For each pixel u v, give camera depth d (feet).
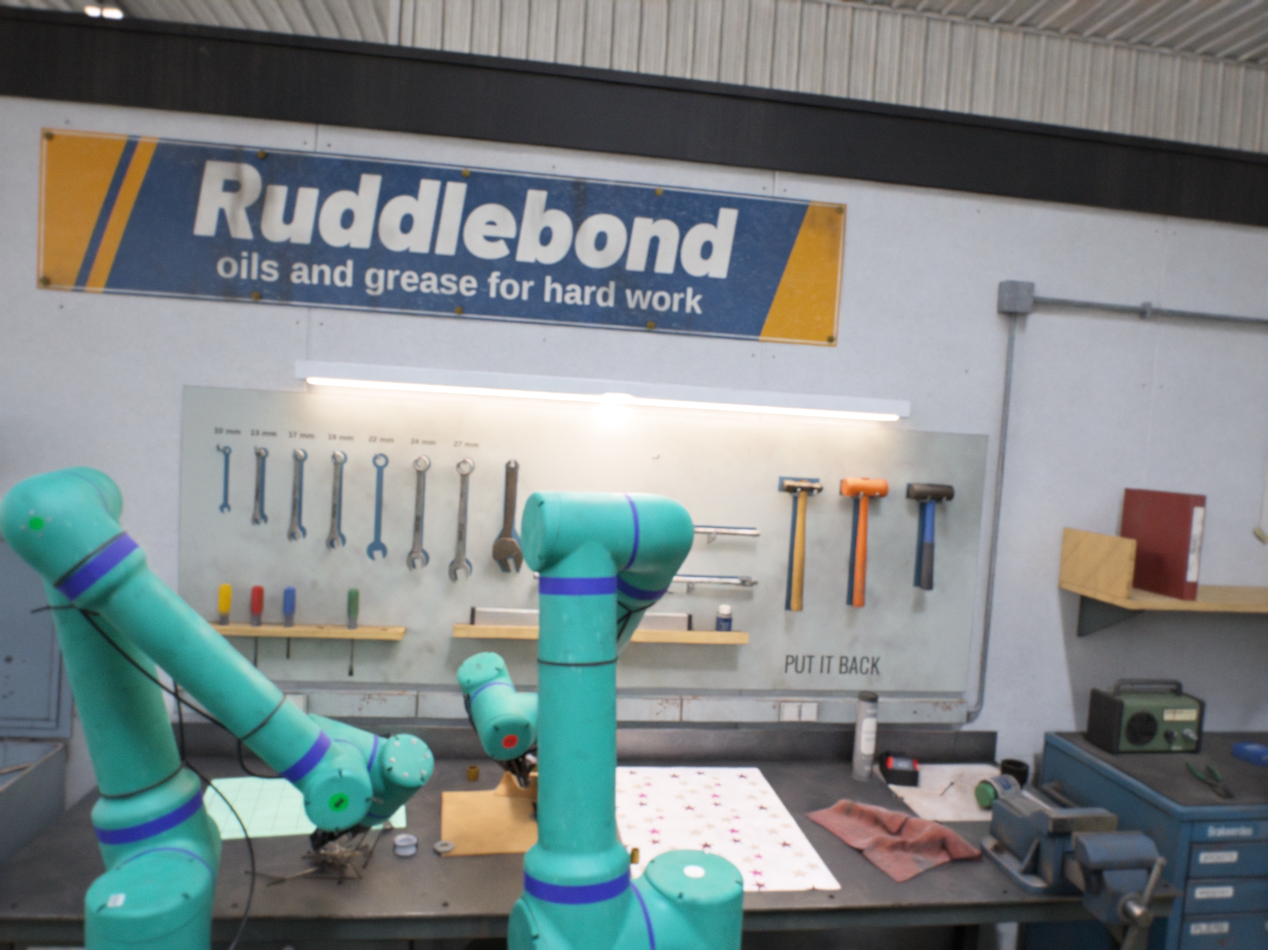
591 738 3.837
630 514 4.011
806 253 7.506
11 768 6.399
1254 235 8.106
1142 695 7.544
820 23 22.889
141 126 6.707
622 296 7.307
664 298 7.349
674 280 7.345
